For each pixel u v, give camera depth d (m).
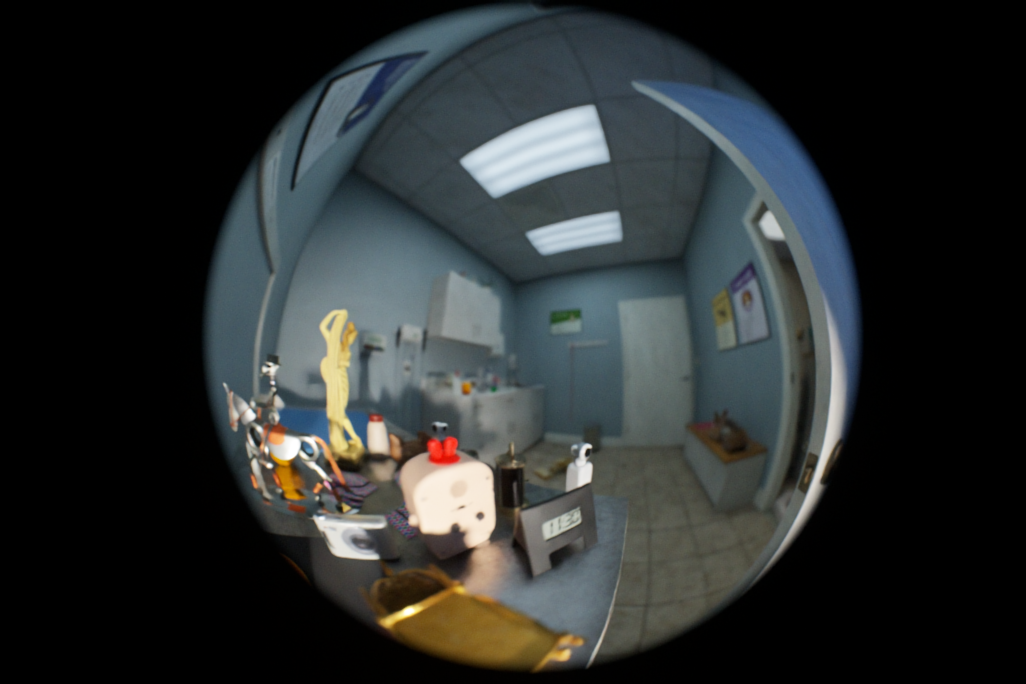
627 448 2.216
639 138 0.822
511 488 0.234
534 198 1.656
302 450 0.100
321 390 0.793
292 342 0.608
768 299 0.623
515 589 0.080
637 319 2.540
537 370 3.115
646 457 1.823
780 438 0.370
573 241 2.342
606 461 1.924
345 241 0.964
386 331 1.387
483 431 1.625
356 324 1.126
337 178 0.588
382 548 0.076
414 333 1.593
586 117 0.753
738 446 0.656
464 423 1.431
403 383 1.498
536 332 3.242
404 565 0.076
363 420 0.520
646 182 1.246
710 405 1.612
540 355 3.138
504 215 1.887
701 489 0.874
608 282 2.833
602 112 0.683
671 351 2.213
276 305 0.396
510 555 0.134
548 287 3.290
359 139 0.430
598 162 1.157
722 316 1.354
